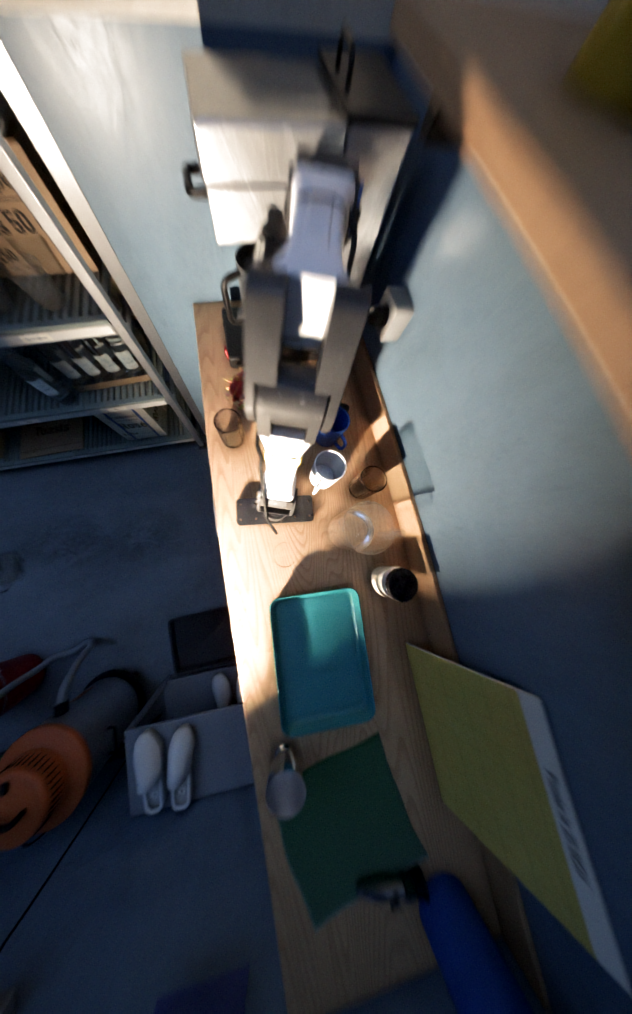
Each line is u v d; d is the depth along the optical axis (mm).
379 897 401
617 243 90
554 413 249
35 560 1282
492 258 279
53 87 329
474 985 321
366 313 146
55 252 587
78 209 457
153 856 656
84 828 760
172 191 462
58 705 844
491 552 356
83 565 1300
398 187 400
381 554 575
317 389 188
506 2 152
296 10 307
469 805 410
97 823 771
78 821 786
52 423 1295
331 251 163
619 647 224
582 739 265
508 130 109
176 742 783
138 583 1306
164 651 1242
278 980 423
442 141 180
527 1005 304
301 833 436
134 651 1229
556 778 293
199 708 1138
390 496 610
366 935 408
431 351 405
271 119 257
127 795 858
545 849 308
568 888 287
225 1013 371
